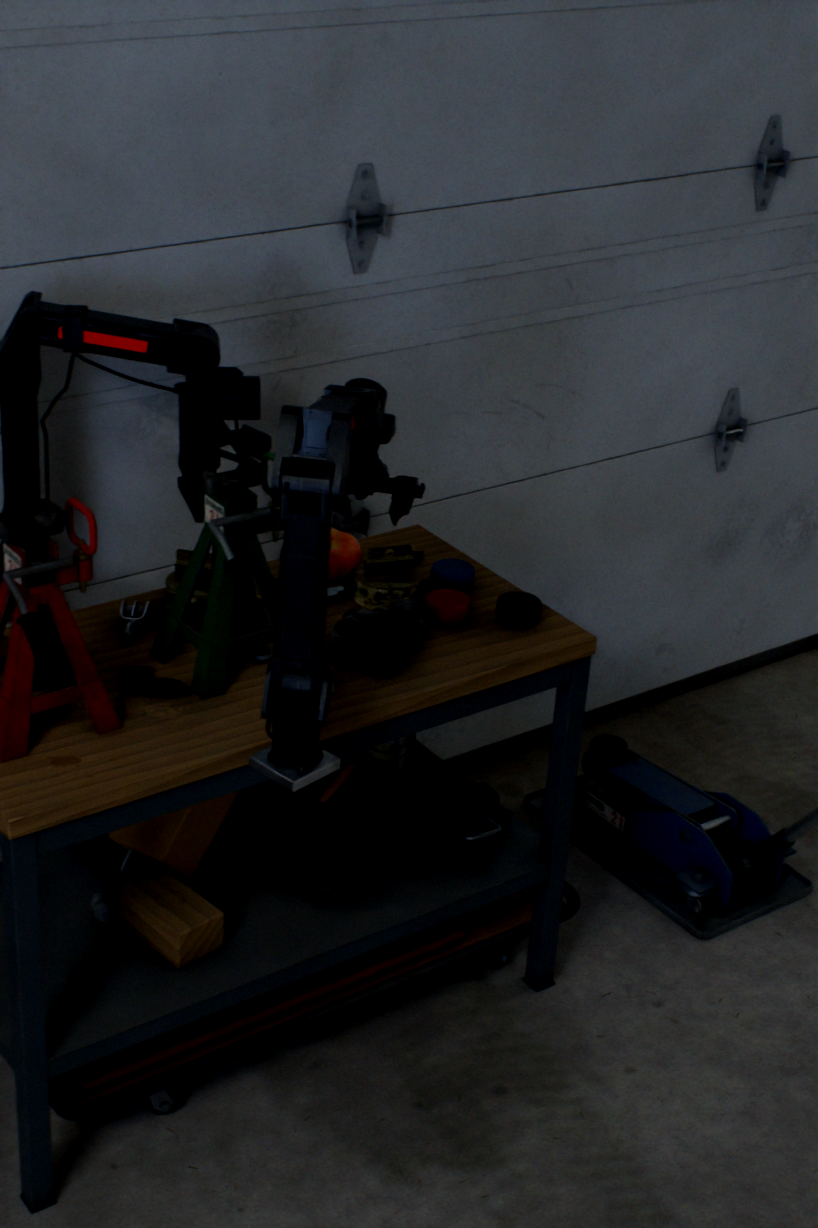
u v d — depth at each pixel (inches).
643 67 122.25
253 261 110.47
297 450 87.10
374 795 111.31
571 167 122.19
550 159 120.83
